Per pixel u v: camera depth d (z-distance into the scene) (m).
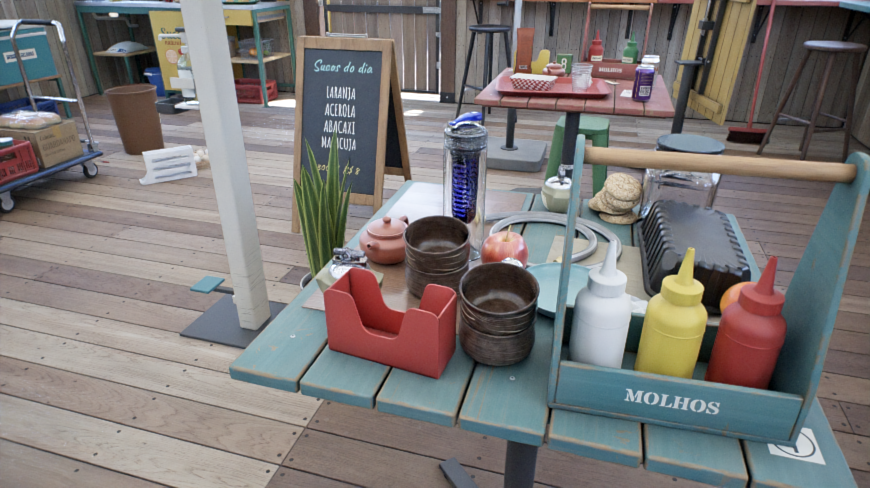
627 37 4.568
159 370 1.825
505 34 4.316
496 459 1.499
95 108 5.069
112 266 2.447
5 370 1.826
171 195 3.185
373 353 0.704
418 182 1.285
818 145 4.030
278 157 3.798
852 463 1.486
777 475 0.554
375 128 2.538
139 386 1.757
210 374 1.808
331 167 1.838
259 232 2.751
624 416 0.617
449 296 0.694
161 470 1.467
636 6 2.302
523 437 0.612
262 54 5.046
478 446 1.539
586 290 0.626
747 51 4.375
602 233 1.028
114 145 4.050
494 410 0.634
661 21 4.456
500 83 2.212
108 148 3.986
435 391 0.662
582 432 0.604
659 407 0.601
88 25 5.412
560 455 1.511
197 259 2.503
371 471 1.464
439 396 0.655
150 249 2.590
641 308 0.752
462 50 4.999
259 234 2.731
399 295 0.848
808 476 0.553
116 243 2.646
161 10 4.961
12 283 2.319
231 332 1.991
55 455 1.512
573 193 0.555
